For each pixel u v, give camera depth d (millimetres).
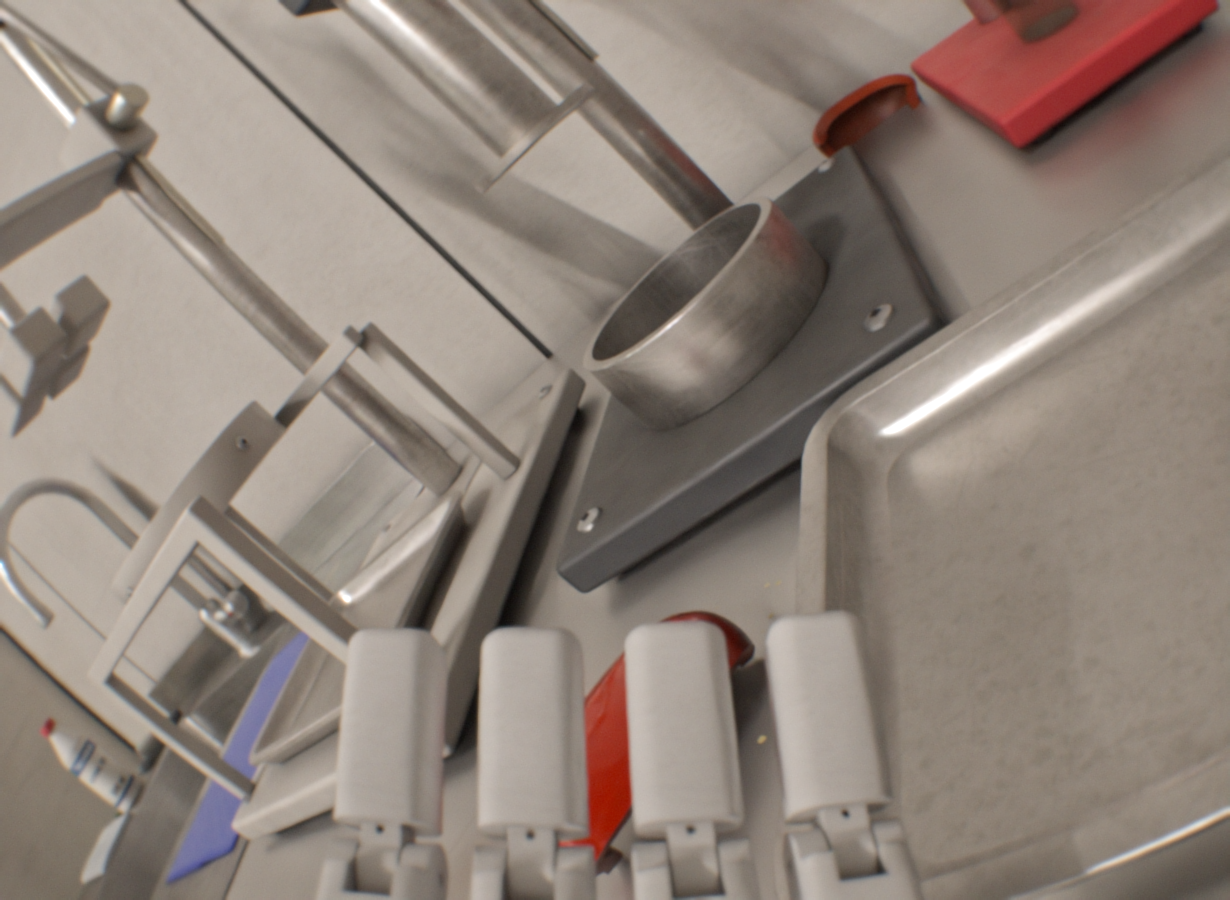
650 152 411
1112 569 146
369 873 86
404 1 263
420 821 91
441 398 428
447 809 282
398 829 92
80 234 718
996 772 134
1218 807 80
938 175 371
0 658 1204
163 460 888
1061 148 292
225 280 473
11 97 619
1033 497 179
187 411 839
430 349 759
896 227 312
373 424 523
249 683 935
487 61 278
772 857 163
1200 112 226
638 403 320
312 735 362
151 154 661
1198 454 145
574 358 660
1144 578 137
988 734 142
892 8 540
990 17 413
